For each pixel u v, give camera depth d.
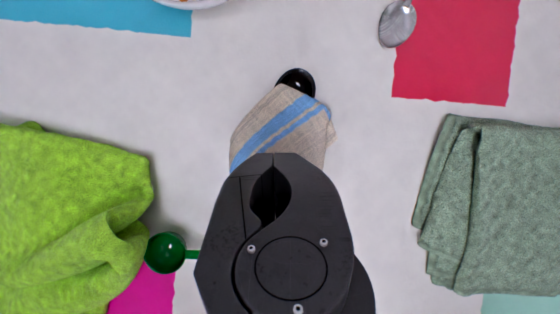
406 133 0.329
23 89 0.318
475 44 0.323
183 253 0.325
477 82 0.326
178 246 0.331
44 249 0.260
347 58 0.321
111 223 0.252
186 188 0.330
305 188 0.140
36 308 0.307
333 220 0.120
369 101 0.325
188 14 0.316
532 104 0.329
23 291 0.307
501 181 0.302
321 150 0.310
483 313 0.347
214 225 0.119
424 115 0.328
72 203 0.288
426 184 0.326
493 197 0.303
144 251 0.279
